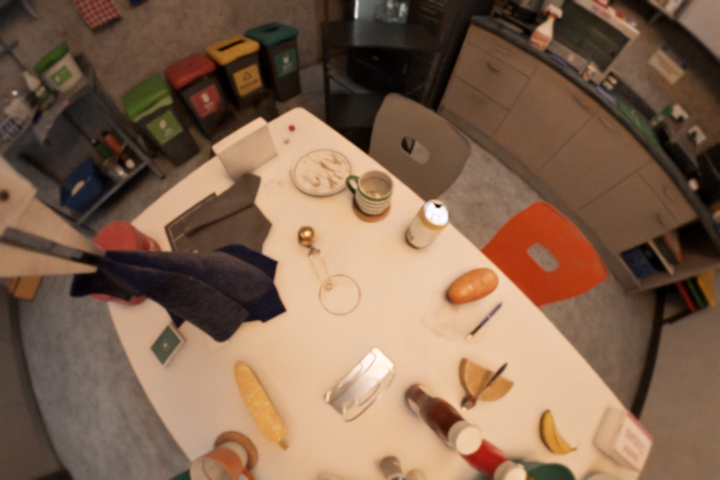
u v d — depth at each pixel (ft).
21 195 0.170
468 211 4.760
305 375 1.338
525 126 4.249
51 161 2.822
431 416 0.893
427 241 1.585
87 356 2.848
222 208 1.710
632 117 2.445
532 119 4.012
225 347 1.367
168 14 2.994
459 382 1.345
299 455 1.101
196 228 1.631
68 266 0.358
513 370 1.371
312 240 1.629
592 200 3.864
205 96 4.153
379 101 4.712
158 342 1.275
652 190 2.569
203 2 3.312
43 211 0.251
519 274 2.424
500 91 4.163
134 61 3.183
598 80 2.632
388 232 1.794
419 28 3.287
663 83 2.076
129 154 4.033
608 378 3.162
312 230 1.633
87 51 2.249
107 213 4.266
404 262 1.699
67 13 1.475
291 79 5.546
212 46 4.025
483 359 1.412
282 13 4.833
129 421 2.509
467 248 1.772
